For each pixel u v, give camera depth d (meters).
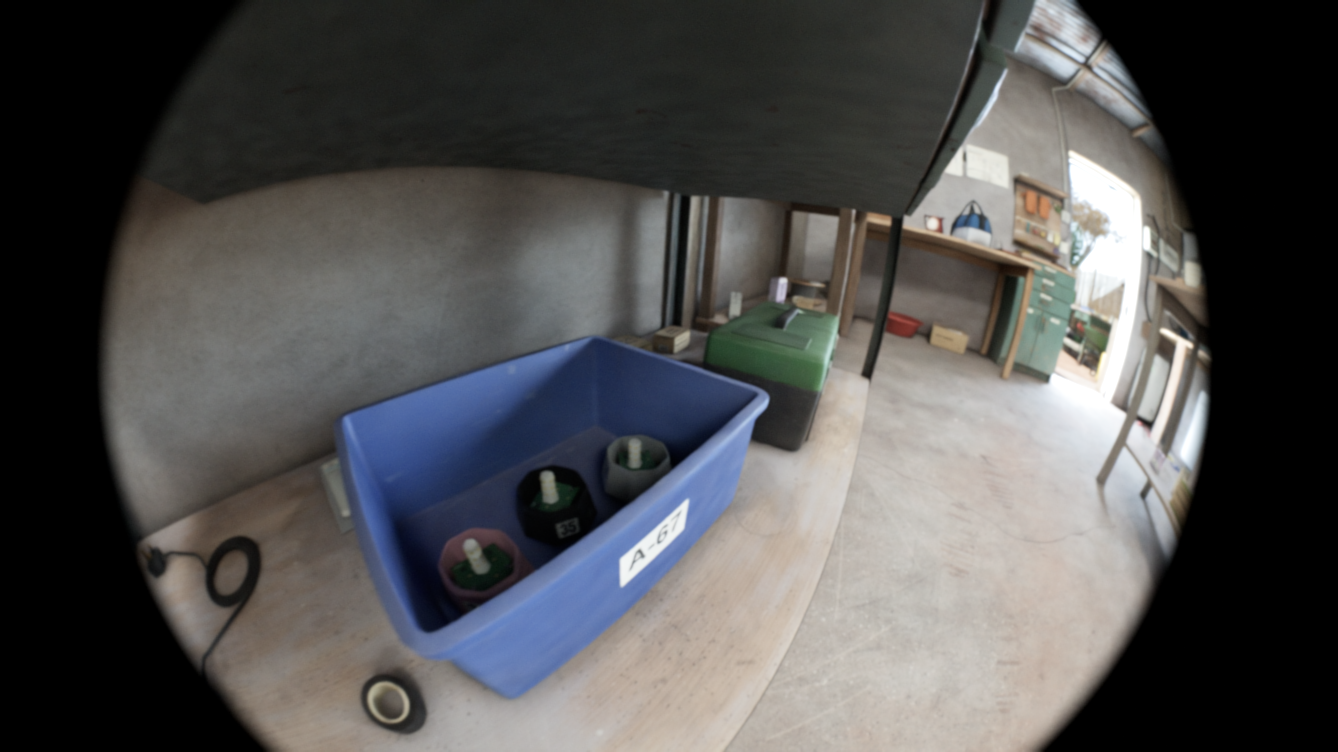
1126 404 0.806
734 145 0.362
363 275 0.426
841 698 0.257
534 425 0.478
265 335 0.291
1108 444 0.581
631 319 1.066
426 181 0.464
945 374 1.462
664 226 1.069
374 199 0.398
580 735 0.145
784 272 2.100
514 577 0.245
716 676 0.207
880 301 0.789
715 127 0.299
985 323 1.895
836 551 0.538
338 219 0.357
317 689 0.080
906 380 1.360
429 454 0.349
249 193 0.200
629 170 0.597
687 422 0.455
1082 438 0.709
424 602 0.180
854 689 0.266
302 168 0.215
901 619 0.361
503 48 0.129
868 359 0.851
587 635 0.224
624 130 0.330
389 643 0.175
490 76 0.164
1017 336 1.319
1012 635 0.212
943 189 1.827
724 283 1.549
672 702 0.183
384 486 0.302
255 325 0.272
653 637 0.248
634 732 0.153
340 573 0.223
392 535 0.244
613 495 0.417
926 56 0.082
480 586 0.240
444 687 0.156
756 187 0.678
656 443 0.463
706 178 0.638
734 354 0.544
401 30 0.078
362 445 0.276
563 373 0.499
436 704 0.137
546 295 0.776
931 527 0.549
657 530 0.257
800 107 0.208
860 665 0.303
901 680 0.251
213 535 0.130
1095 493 0.391
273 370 0.312
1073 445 0.685
